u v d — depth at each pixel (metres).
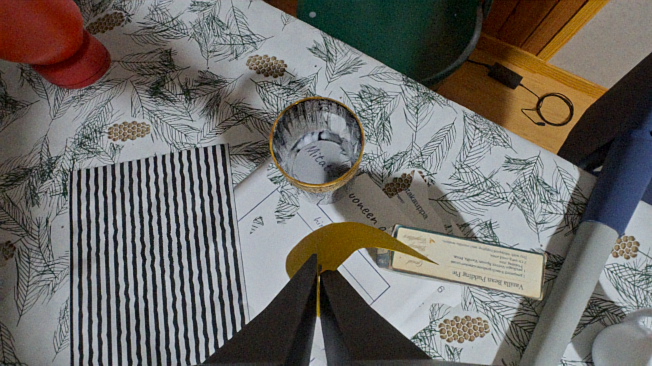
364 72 0.374
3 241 0.347
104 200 0.352
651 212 0.331
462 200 0.343
